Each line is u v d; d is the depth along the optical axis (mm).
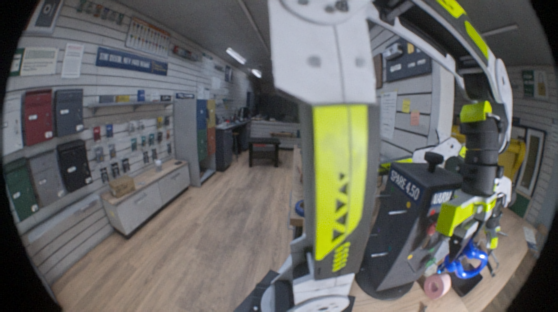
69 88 580
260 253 1338
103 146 1066
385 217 283
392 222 254
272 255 1325
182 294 741
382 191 768
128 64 1261
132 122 1448
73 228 522
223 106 4228
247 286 959
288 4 68
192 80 2706
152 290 661
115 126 1226
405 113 786
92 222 787
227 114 4553
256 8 1584
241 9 1590
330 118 79
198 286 861
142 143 1622
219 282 950
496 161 91
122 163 1307
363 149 83
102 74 944
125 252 882
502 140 97
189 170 2423
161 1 1106
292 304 152
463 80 132
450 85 487
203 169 2974
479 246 222
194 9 1445
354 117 80
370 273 272
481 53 71
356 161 84
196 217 1730
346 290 115
